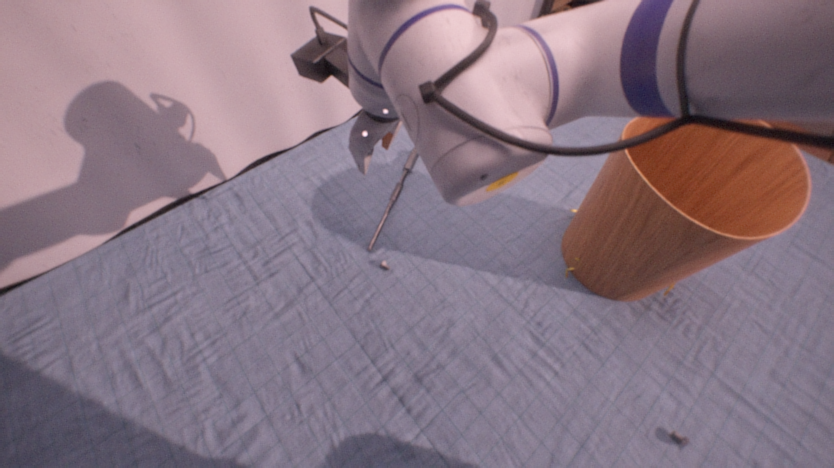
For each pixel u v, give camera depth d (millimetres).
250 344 635
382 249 754
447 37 256
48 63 528
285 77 798
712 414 580
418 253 750
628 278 607
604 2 278
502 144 232
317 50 437
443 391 594
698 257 499
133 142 678
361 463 535
